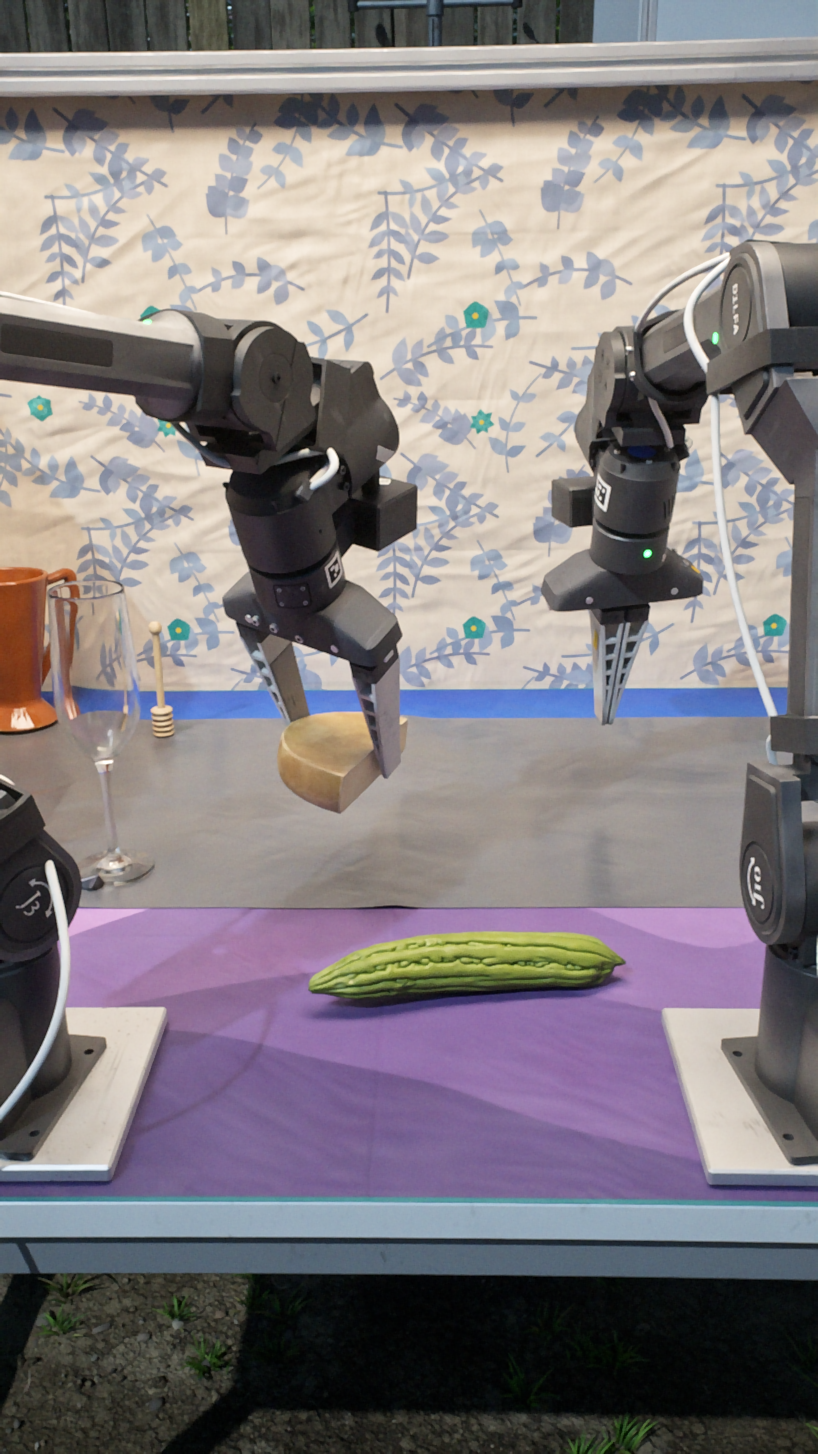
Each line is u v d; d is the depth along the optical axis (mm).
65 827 1031
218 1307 1493
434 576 1293
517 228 1176
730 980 808
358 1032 760
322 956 841
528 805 1056
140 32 4028
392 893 912
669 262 1183
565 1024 765
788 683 640
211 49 4036
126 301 1207
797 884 617
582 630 1309
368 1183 640
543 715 1257
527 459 1249
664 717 1245
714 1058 715
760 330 607
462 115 1145
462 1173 645
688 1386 1391
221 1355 1424
